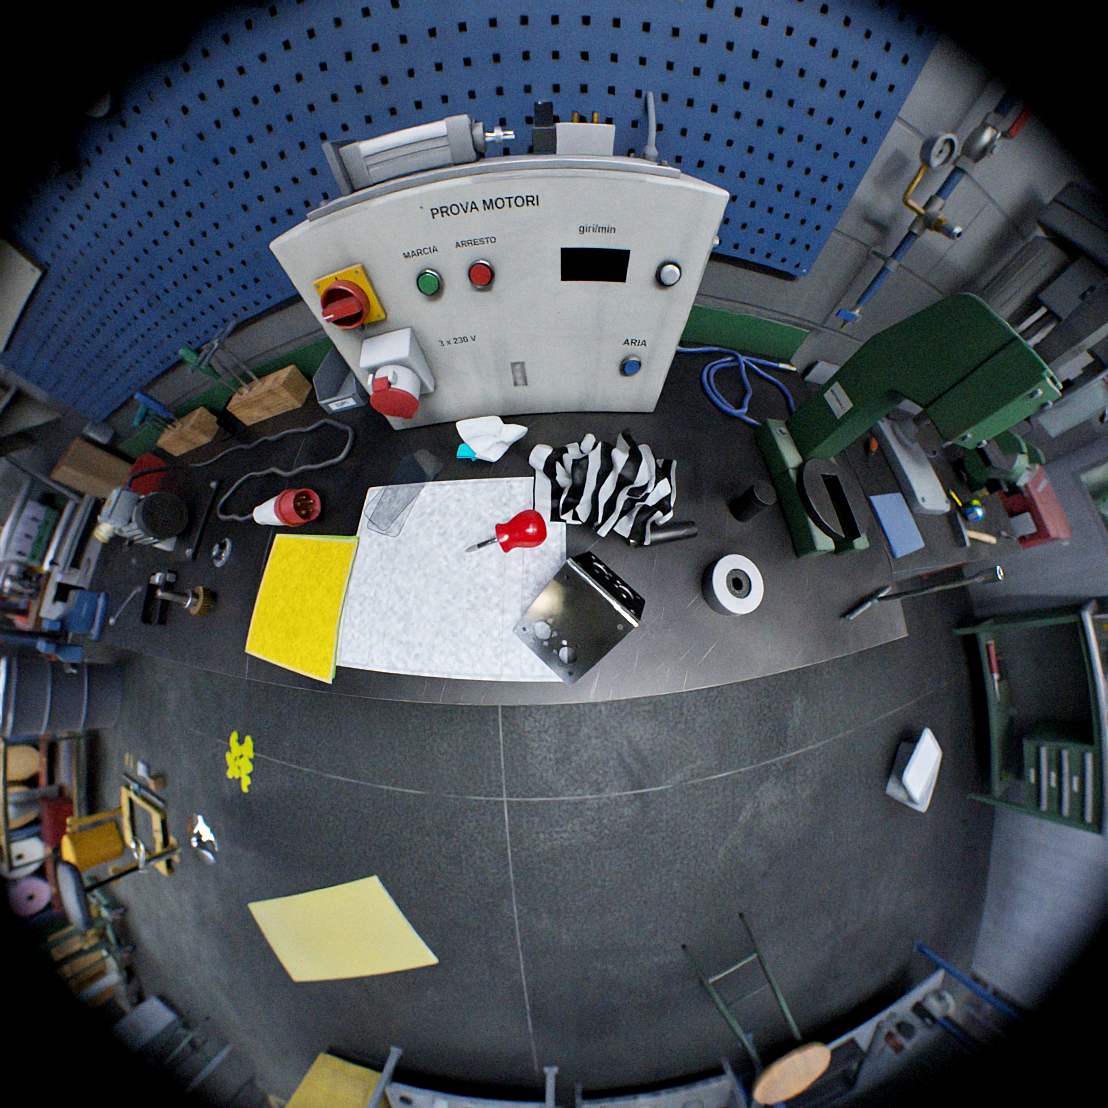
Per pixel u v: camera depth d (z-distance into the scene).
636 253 0.200
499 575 0.347
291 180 0.152
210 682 1.051
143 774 0.761
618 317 0.273
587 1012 0.563
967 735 0.879
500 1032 0.498
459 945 0.708
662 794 0.975
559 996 0.607
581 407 0.422
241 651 0.310
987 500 0.481
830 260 0.293
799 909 0.703
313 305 0.199
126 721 0.866
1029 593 0.743
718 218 0.155
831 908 0.672
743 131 0.144
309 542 0.362
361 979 0.563
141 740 0.847
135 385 0.292
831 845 0.809
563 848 0.903
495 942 0.725
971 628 0.979
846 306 0.369
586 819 0.947
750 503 0.335
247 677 0.298
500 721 1.081
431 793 0.970
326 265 0.166
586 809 0.962
